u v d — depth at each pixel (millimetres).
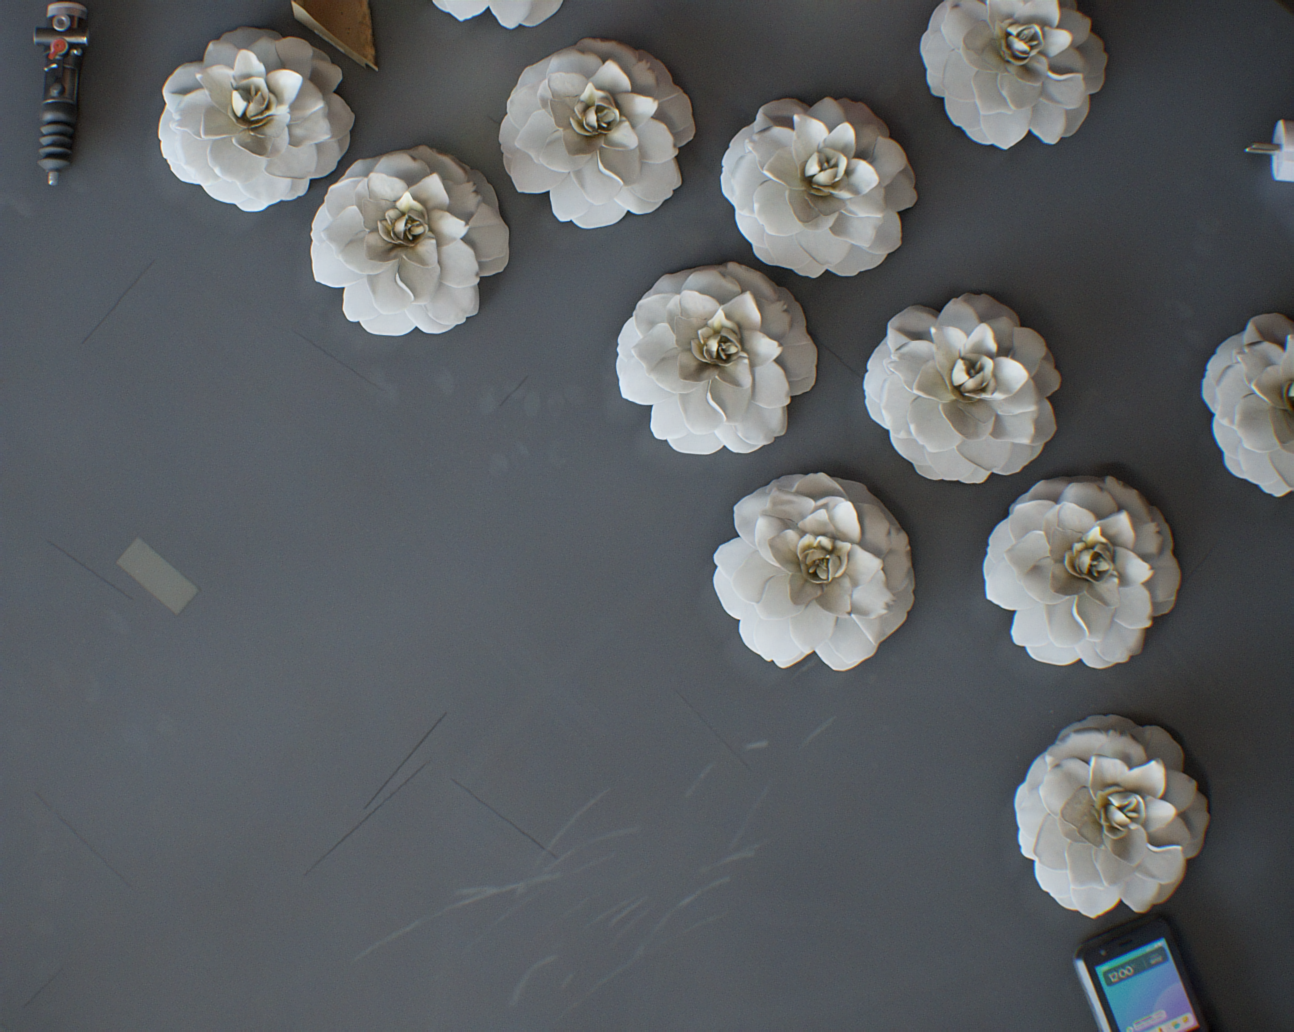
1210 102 1696
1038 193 1683
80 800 1607
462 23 1709
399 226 1643
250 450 1652
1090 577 1596
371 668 1623
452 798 1607
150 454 1652
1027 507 1620
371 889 1595
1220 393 1634
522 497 1645
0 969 1586
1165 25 1707
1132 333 1664
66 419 1657
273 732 1615
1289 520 1638
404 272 1652
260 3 1713
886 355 1650
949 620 1627
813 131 1657
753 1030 1576
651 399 1644
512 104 1676
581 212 1673
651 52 1704
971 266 1673
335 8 1692
